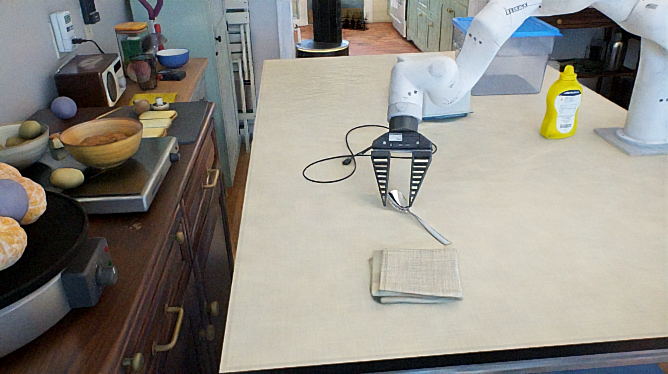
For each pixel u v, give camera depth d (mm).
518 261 946
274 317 832
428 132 1506
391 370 760
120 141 973
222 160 2765
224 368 741
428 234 1033
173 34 2463
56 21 1663
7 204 658
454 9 4228
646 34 1175
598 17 3011
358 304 854
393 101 1151
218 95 2608
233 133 3066
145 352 804
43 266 653
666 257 946
